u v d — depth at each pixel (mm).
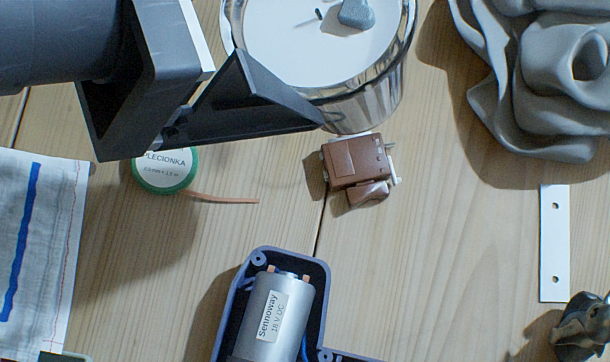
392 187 665
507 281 652
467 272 653
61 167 656
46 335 623
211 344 640
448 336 643
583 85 619
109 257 651
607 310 561
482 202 663
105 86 408
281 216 659
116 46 364
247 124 428
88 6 351
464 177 667
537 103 623
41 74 357
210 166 666
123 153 396
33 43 341
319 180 665
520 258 655
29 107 674
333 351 607
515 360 640
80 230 648
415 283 651
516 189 666
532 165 670
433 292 649
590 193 666
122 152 394
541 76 617
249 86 358
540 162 670
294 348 599
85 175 657
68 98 675
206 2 693
